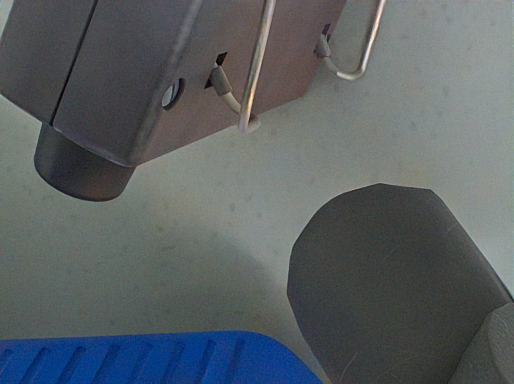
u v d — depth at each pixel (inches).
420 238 4.08
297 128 7.38
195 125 5.67
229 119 6.09
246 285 7.78
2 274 8.59
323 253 4.17
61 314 8.45
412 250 4.05
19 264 8.51
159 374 6.56
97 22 5.07
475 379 3.70
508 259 7.02
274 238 7.62
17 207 8.40
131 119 5.16
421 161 7.10
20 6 5.26
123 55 5.06
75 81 5.18
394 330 3.93
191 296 7.97
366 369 3.99
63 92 5.25
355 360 4.03
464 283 3.99
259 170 7.55
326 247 4.17
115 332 8.29
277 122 7.43
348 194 4.32
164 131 5.33
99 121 5.18
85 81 5.16
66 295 8.40
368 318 4.00
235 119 6.18
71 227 8.24
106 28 5.06
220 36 5.33
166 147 5.46
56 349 6.42
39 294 8.49
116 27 5.04
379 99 7.12
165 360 6.72
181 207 7.85
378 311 3.98
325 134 7.32
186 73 5.19
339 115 7.25
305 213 7.49
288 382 6.97
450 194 7.07
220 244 7.79
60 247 8.32
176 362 6.79
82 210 8.17
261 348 7.24
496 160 6.91
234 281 7.81
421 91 7.00
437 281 3.98
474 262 4.10
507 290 4.15
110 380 6.33
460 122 6.95
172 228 7.91
